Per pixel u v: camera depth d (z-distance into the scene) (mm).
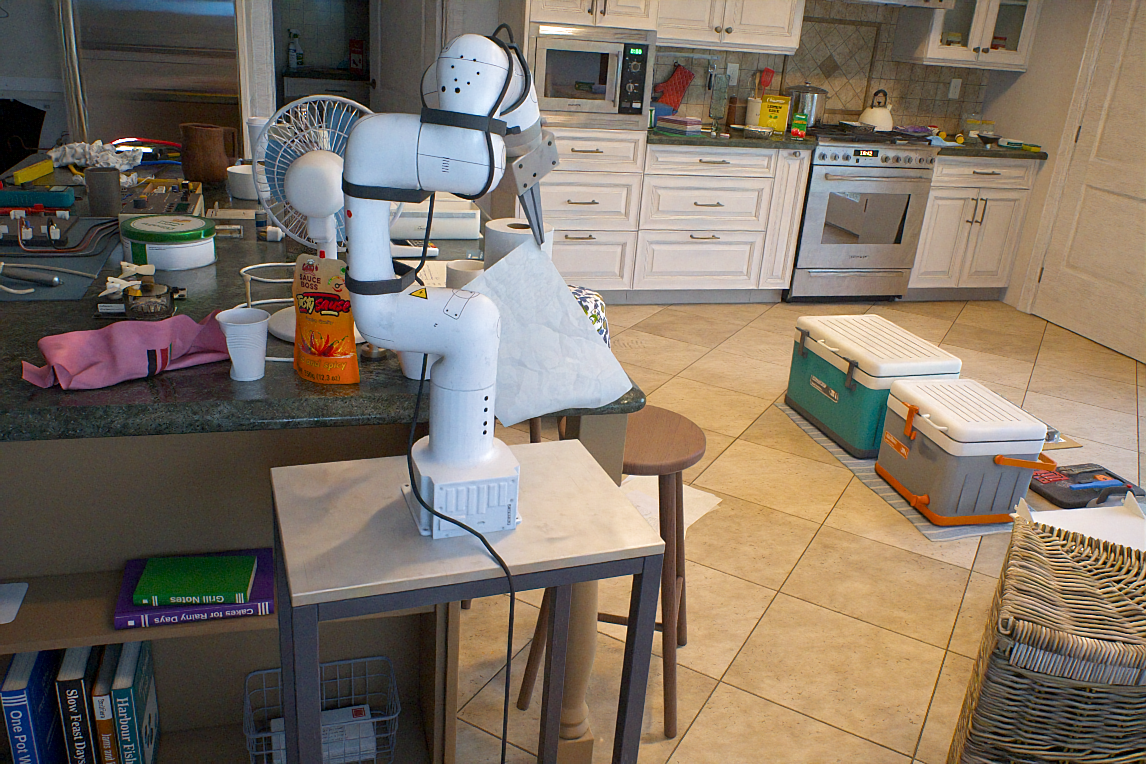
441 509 1114
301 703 1057
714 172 4889
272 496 1251
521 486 1264
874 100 5651
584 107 4572
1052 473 3411
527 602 2506
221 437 1623
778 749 2064
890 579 2739
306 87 6767
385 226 1063
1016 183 5411
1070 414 4073
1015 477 3008
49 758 1611
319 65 7255
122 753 1593
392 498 1209
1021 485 3027
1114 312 4961
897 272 5358
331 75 6749
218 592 1544
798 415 3827
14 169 2799
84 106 3917
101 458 1581
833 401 3571
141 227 1954
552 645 1519
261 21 4600
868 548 2894
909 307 5477
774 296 5352
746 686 2252
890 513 3115
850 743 2097
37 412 1297
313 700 1062
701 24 4863
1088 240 5110
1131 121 4815
